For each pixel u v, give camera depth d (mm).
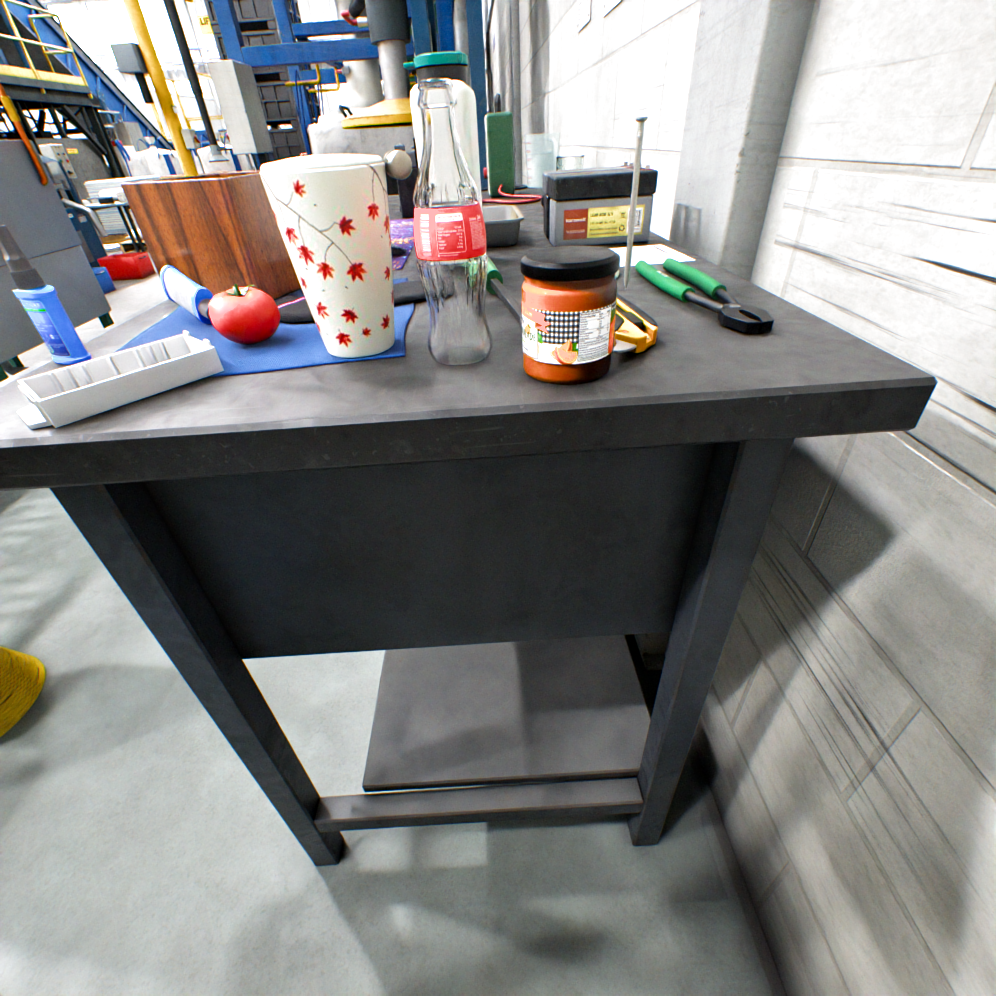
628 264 538
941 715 441
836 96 517
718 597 518
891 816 507
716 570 495
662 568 555
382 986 769
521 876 872
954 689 426
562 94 2023
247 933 830
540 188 1656
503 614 591
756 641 756
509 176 1450
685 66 869
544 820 942
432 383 371
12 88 8346
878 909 535
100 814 996
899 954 509
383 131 3794
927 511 441
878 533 500
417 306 548
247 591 554
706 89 693
